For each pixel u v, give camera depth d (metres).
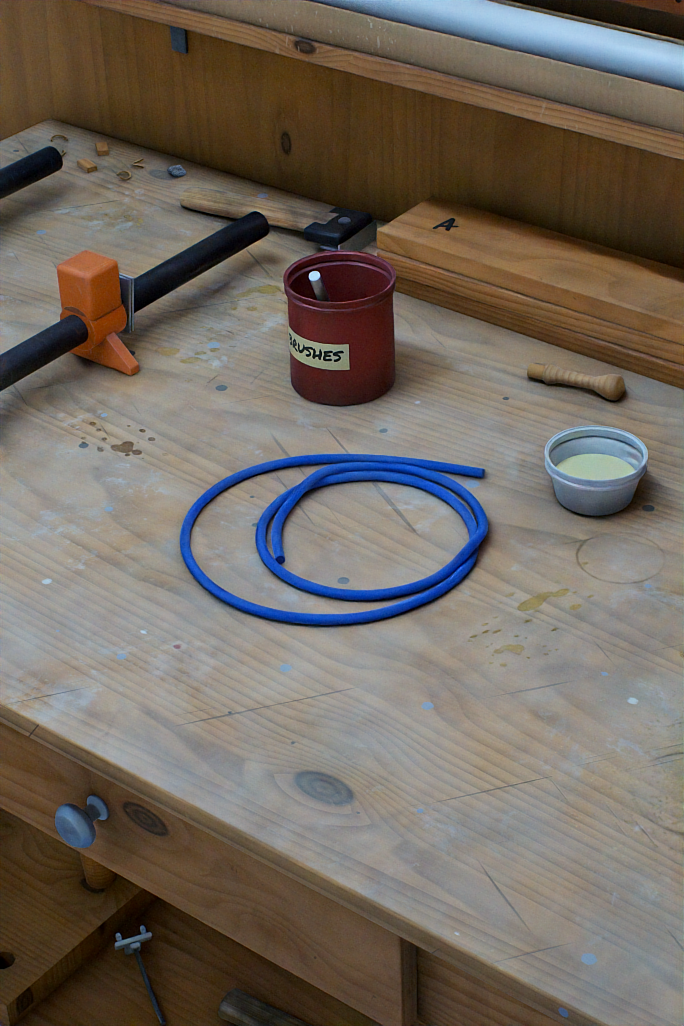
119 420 1.659
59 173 2.073
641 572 1.458
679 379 1.668
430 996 1.282
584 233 1.822
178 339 1.771
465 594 1.443
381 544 1.498
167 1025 1.919
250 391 1.692
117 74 2.109
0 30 2.192
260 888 1.310
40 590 1.463
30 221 1.980
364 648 1.394
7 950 1.963
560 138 1.788
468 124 1.846
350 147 1.951
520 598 1.437
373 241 1.919
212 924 1.370
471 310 1.783
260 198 2.007
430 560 1.479
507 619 1.416
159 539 1.513
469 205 1.892
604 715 1.326
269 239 1.930
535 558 1.477
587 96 1.593
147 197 2.018
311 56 1.749
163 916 2.038
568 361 1.717
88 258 1.696
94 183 2.050
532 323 1.744
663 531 1.501
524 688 1.352
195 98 2.053
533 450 1.600
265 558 1.476
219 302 1.826
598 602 1.430
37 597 1.456
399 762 1.294
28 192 2.037
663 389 1.673
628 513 1.522
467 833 1.237
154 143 2.124
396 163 1.924
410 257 1.802
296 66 1.945
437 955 1.175
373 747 1.307
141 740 1.320
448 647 1.392
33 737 1.349
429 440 1.618
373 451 1.607
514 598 1.437
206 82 2.032
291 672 1.374
